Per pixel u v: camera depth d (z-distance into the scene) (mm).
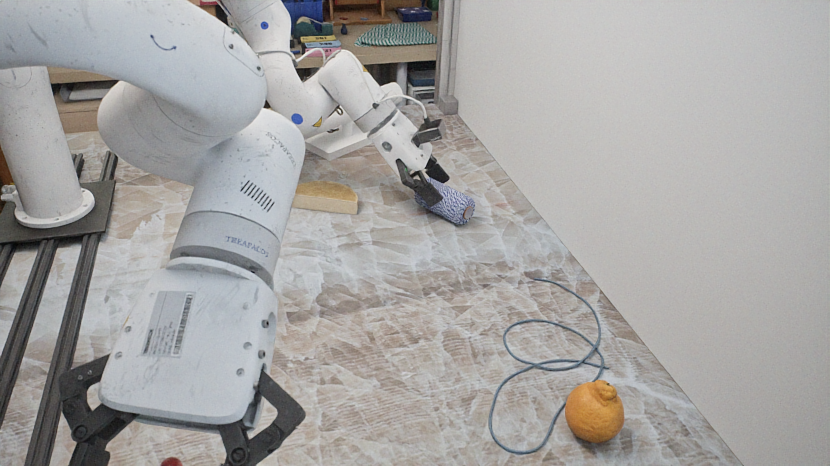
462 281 1033
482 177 1324
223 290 437
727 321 751
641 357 901
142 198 1217
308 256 1078
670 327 859
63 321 899
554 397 835
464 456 756
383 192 1261
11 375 820
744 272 715
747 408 737
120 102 445
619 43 890
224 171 470
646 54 835
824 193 602
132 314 433
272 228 471
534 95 1167
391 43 2260
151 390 407
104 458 415
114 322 930
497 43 1299
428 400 825
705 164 754
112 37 363
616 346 918
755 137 675
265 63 1044
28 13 350
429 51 2235
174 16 391
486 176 1328
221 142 486
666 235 843
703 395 810
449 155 1402
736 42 684
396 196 1250
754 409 727
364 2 2470
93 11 360
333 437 773
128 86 439
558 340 925
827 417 631
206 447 756
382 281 1027
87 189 1188
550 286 1029
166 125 426
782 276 663
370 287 1014
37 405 801
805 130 614
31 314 917
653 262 878
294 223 1160
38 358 867
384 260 1074
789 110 629
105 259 1055
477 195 1262
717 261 755
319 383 844
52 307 953
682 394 846
